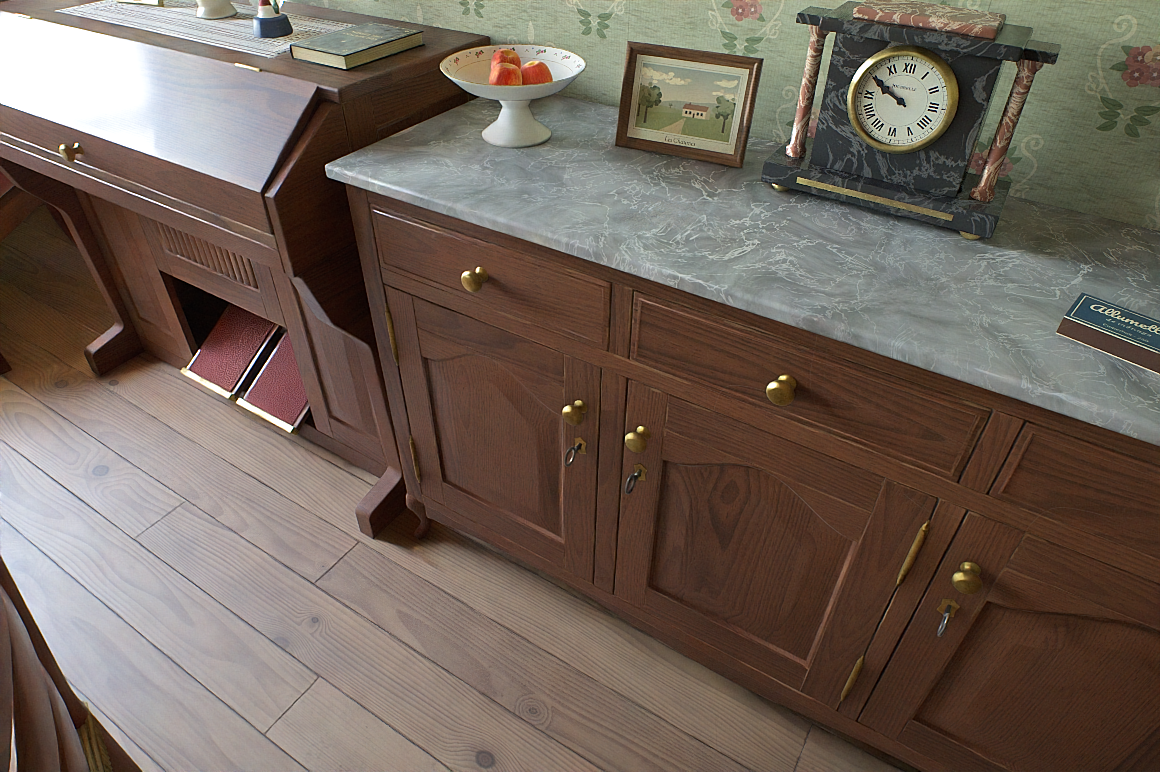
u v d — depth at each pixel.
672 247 0.877
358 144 1.171
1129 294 0.810
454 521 1.470
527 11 1.286
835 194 0.955
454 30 1.358
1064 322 0.736
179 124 1.183
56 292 2.352
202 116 1.168
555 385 1.076
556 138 1.148
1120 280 0.834
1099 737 0.883
